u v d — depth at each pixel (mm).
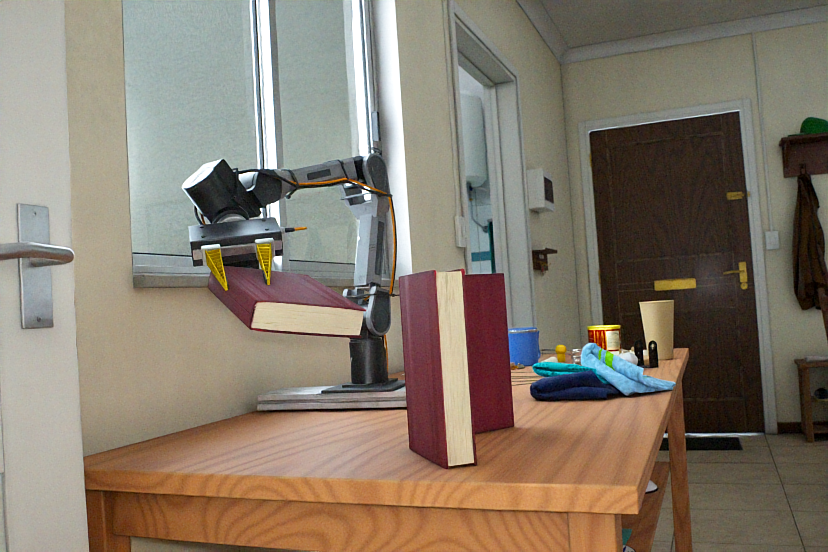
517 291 3768
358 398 1380
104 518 986
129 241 1190
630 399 1282
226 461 961
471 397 848
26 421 788
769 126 4651
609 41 4950
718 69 4767
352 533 864
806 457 3935
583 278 5072
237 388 1428
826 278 4370
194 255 1071
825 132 4355
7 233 783
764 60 4665
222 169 1163
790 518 2939
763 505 3144
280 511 900
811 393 4543
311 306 923
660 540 2806
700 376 4784
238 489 875
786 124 4615
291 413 1386
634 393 1353
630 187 4963
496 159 3807
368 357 1401
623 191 4979
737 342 4705
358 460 918
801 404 4511
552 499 739
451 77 2825
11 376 775
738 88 4722
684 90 4844
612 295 4986
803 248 4426
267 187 1218
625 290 4955
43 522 798
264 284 991
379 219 1455
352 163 1405
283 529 898
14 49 807
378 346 1412
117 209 1170
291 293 963
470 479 782
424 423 900
